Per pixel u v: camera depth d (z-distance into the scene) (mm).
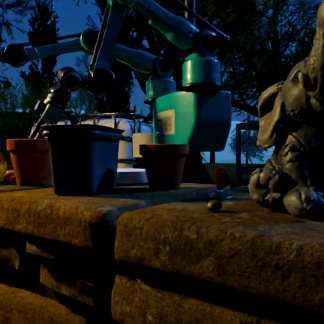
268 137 461
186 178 1369
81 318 555
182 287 399
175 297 396
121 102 23362
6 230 629
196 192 676
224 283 343
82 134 601
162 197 596
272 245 311
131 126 3078
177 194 637
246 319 341
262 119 527
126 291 446
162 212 445
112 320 517
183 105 1251
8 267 689
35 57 1354
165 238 386
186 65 1201
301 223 372
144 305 424
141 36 4600
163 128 1370
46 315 592
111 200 562
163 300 407
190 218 404
